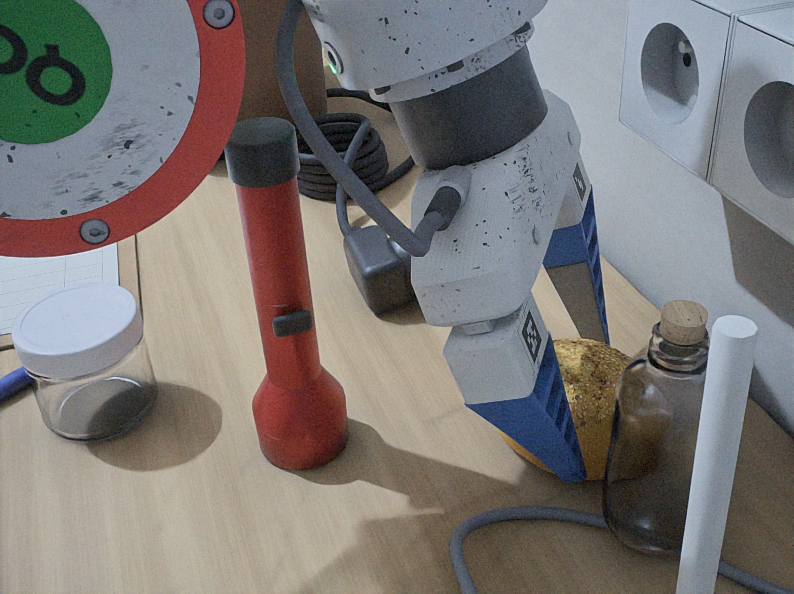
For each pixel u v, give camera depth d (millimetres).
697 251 438
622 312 474
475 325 302
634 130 381
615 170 494
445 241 301
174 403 434
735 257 410
